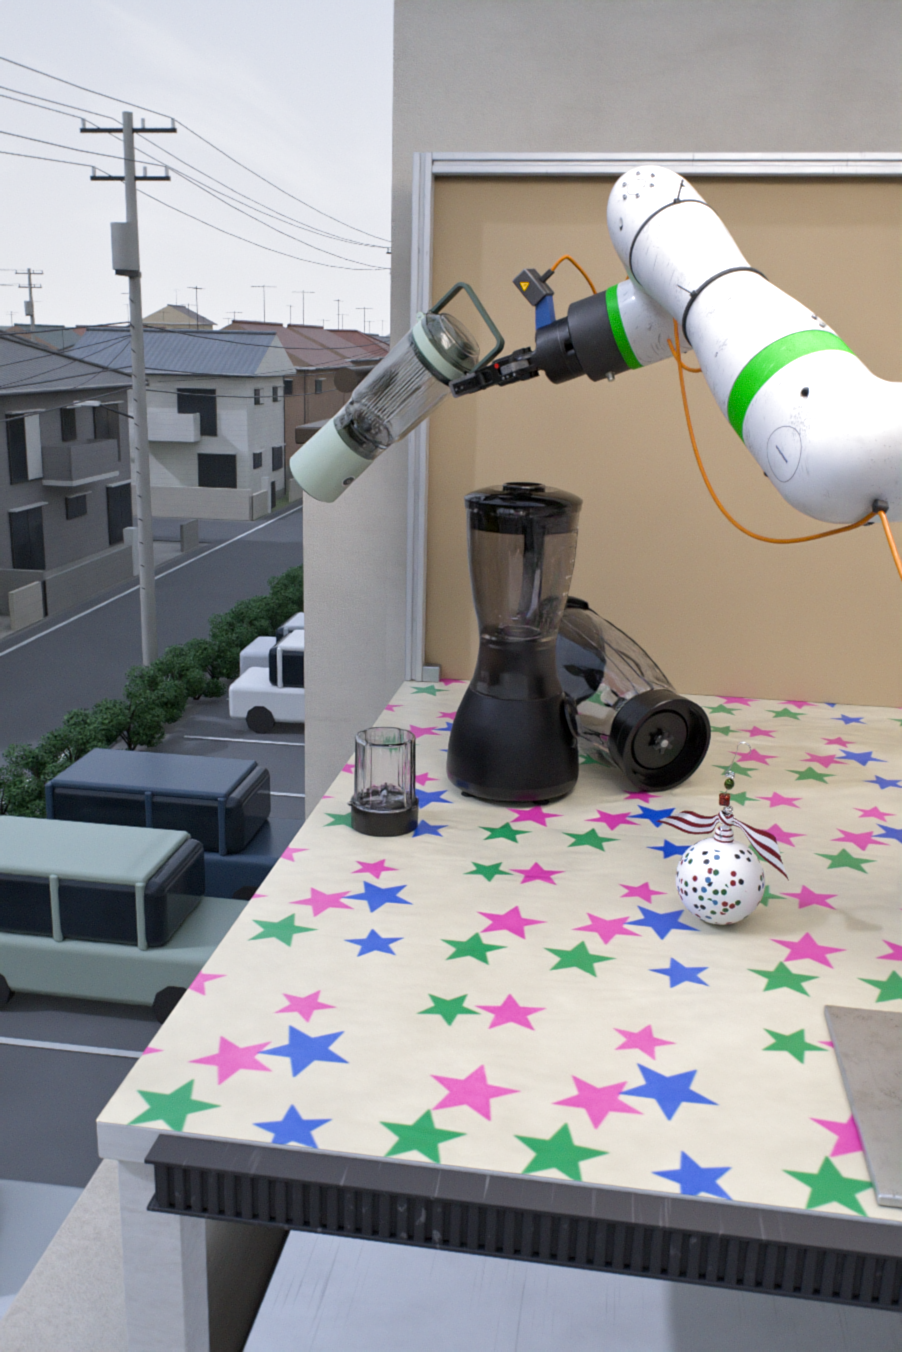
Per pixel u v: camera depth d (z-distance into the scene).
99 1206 1.405
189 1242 0.943
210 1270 1.435
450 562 2.048
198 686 24.242
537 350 1.489
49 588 32.957
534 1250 0.834
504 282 1.917
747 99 1.902
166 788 15.614
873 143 1.892
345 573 2.199
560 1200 0.829
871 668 1.982
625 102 1.929
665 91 1.916
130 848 13.750
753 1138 0.895
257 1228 1.640
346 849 1.387
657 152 1.806
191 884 13.858
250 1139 0.881
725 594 1.989
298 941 1.172
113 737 21.457
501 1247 0.839
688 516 1.966
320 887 1.289
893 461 1.018
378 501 2.156
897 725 1.898
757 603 1.984
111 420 40.398
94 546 39.934
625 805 1.540
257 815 16.189
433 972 1.120
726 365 1.125
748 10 1.869
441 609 2.072
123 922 13.141
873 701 1.996
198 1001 1.062
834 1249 0.792
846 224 1.817
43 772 19.027
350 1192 0.842
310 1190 0.847
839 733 1.851
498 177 1.878
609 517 1.986
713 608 1.998
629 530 1.987
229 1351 1.539
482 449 1.990
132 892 13.039
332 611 2.222
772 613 1.985
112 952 13.236
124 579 38.023
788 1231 0.805
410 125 1.985
